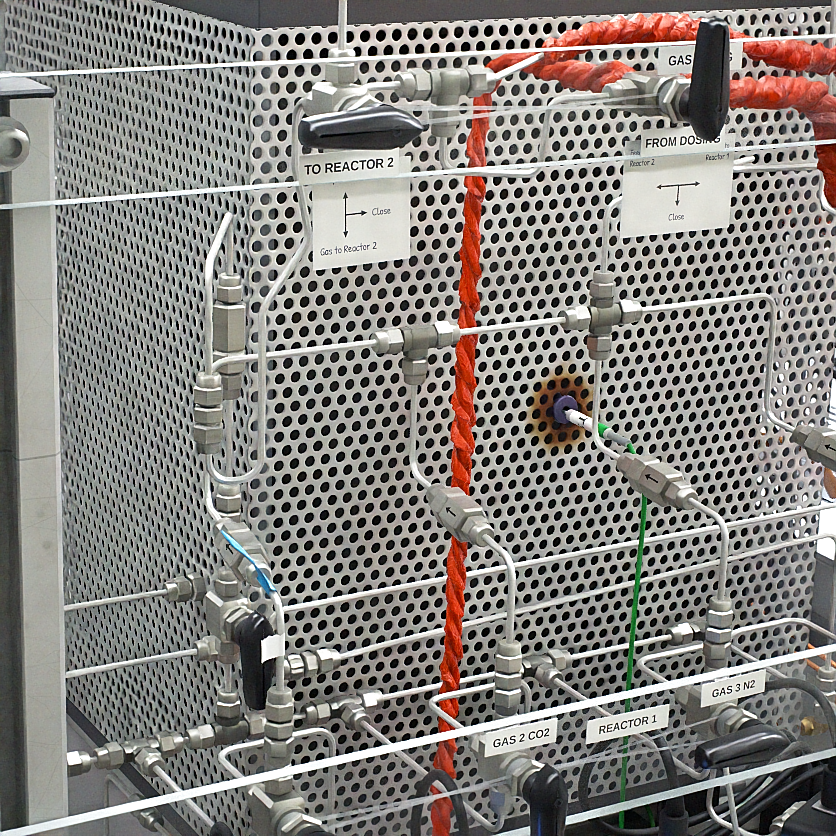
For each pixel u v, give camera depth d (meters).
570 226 1.076
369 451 1.084
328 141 0.762
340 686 1.115
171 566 1.124
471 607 1.144
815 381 1.188
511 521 1.108
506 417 1.121
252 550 0.890
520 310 1.075
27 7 1.206
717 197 0.896
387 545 1.105
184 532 1.100
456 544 1.057
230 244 0.968
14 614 0.799
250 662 0.992
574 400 1.105
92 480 1.209
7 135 0.717
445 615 1.137
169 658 1.047
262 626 0.988
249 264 0.992
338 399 1.066
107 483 1.189
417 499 1.107
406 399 1.055
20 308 0.755
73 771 0.998
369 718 1.055
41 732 0.806
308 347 0.955
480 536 0.932
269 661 0.995
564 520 1.126
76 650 1.268
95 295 1.169
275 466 1.059
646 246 1.136
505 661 0.918
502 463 1.097
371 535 1.099
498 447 1.091
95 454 1.200
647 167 0.874
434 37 1.007
